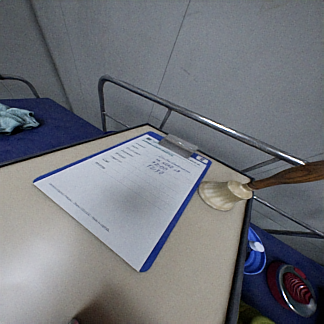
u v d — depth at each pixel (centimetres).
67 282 10.4
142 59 38.4
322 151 28.7
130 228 14.2
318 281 30.5
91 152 22.3
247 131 35.0
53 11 45.3
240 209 20.8
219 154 45.6
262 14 21.3
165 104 31.3
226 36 25.3
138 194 17.8
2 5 45.4
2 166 16.2
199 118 28.6
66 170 17.9
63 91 82.2
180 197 19.2
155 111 49.3
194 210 18.5
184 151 27.7
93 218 14.1
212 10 24.1
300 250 55.0
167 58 34.2
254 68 26.1
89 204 15.1
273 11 20.5
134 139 28.3
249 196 16.5
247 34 23.6
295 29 20.5
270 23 21.4
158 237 14.2
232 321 10.6
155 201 17.6
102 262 11.8
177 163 25.4
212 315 11.0
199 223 17.2
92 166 19.5
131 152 24.4
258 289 26.4
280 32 21.4
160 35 31.6
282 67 23.9
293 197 40.3
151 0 28.2
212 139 43.1
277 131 31.0
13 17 48.8
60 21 46.5
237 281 12.9
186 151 27.6
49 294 9.7
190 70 33.0
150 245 13.5
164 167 23.5
